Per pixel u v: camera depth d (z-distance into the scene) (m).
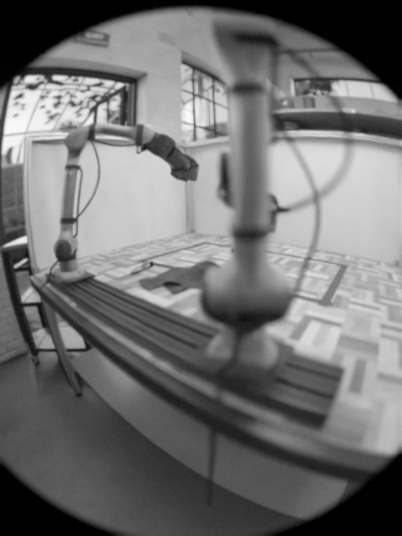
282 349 0.367
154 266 0.963
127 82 1.855
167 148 0.698
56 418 0.986
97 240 1.216
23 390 1.129
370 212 0.951
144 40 1.546
